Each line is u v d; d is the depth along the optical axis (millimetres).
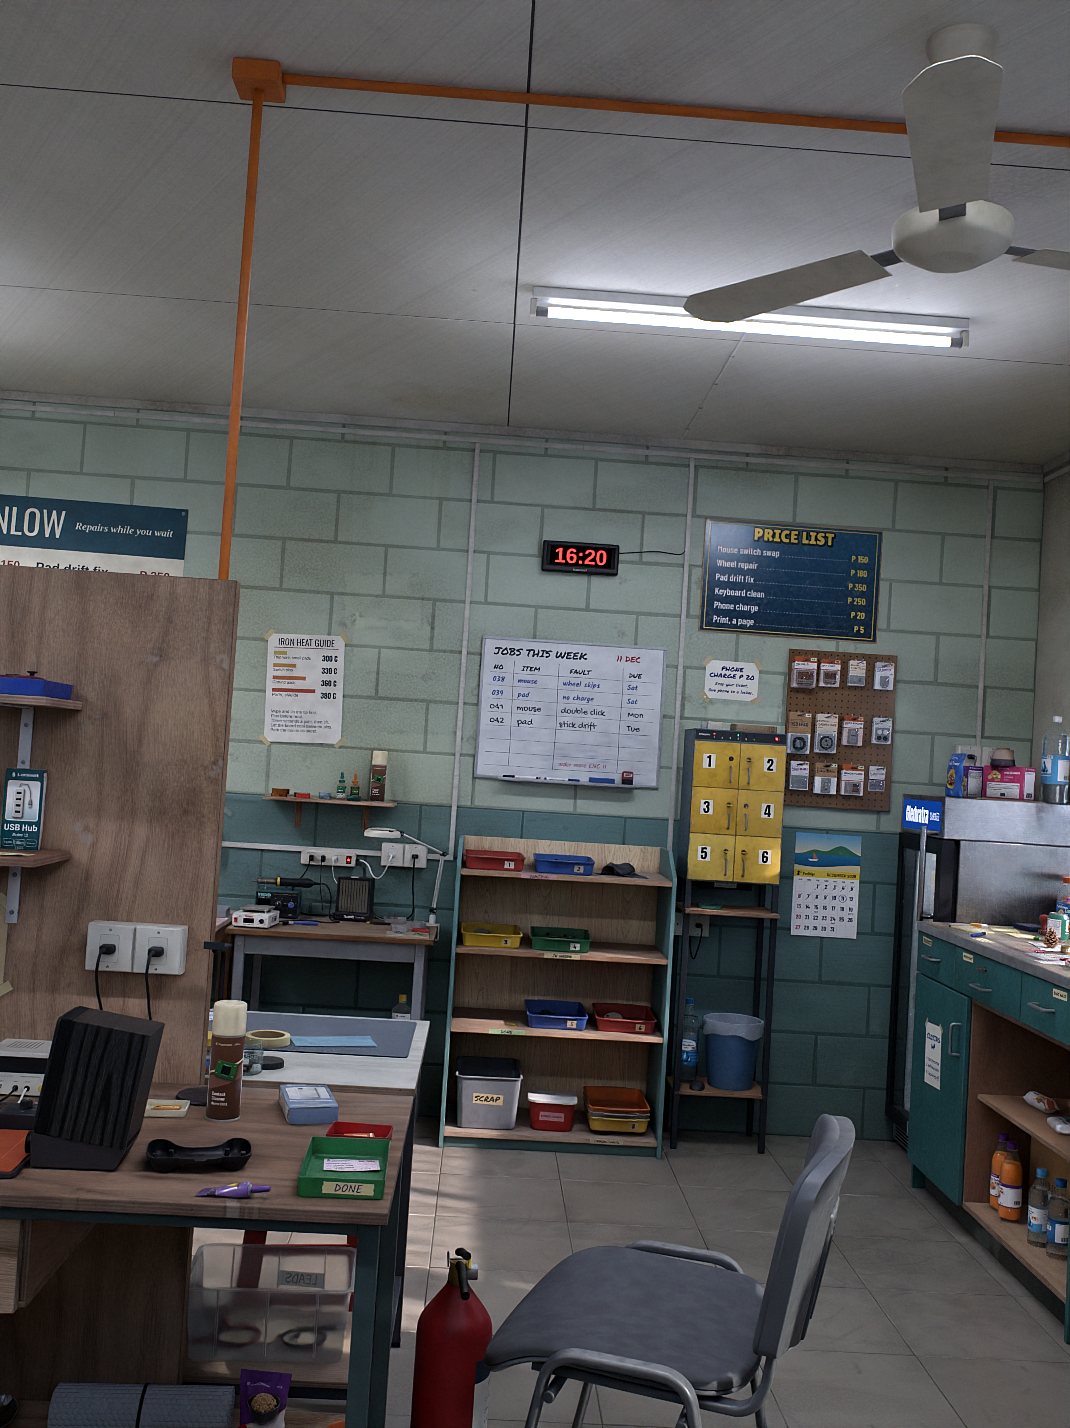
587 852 5084
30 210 3300
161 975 2447
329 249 3433
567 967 5064
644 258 3360
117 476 5087
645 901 5085
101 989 2442
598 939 5073
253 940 4557
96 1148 1914
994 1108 3939
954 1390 3027
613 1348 2037
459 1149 4645
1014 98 2474
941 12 2214
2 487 5067
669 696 5135
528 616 5126
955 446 5013
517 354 4220
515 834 5090
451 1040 5037
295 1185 1913
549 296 3599
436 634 5109
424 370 4457
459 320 3925
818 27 2280
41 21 2420
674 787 5111
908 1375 3089
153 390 4933
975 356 3958
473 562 5126
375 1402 2387
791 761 5092
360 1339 1839
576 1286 2330
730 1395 2935
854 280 2472
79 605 2467
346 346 4246
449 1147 4662
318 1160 2031
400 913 5063
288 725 5068
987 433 4804
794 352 4029
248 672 5076
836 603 5167
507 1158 4576
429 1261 3605
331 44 2436
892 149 2702
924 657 5179
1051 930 4003
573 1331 2102
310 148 2862
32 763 2453
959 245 2224
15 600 2463
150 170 3024
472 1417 2407
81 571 2470
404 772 5083
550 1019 4723
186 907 2454
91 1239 2424
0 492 5066
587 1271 2382
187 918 2453
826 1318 3386
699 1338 2133
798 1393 2964
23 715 2450
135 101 2701
